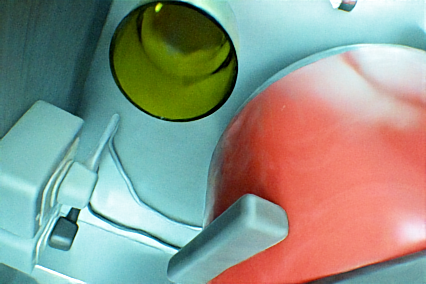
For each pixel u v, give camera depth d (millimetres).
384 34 204
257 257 113
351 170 107
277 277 99
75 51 206
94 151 211
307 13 201
